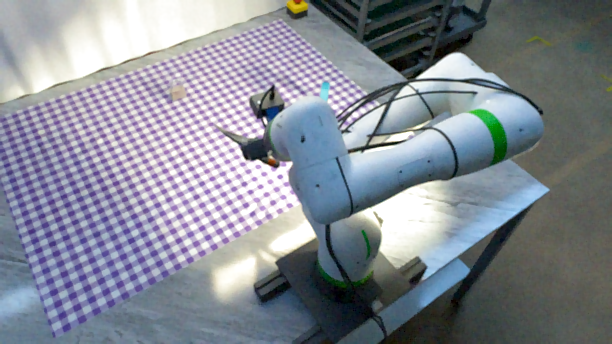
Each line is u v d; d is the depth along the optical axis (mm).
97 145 1475
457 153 866
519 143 911
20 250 1224
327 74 1742
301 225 1297
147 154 1455
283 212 1324
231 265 1210
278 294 1161
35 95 1622
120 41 1702
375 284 1062
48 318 1107
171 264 1207
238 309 1133
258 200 1349
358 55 1826
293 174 1083
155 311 1125
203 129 1534
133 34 1705
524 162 2598
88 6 1548
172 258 1218
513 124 901
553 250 2230
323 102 807
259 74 1731
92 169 1410
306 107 792
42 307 1125
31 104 1592
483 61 3205
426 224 1310
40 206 1316
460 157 868
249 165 1436
